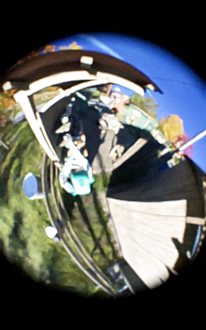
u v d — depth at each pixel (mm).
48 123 449
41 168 1643
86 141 2702
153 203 432
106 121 4035
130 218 774
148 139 902
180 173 479
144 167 3229
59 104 570
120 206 1111
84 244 892
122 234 937
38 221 736
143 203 578
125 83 161
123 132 3999
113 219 1475
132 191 1488
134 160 2574
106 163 2547
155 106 9538
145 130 4059
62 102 668
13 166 872
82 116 3605
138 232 493
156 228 256
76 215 1471
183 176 337
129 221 786
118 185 2328
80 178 529
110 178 2337
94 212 1689
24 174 1164
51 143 664
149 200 539
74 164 1802
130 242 565
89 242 996
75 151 831
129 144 1647
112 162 2648
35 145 1725
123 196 1341
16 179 850
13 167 854
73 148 830
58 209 862
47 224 868
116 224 1297
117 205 1227
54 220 519
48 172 1700
